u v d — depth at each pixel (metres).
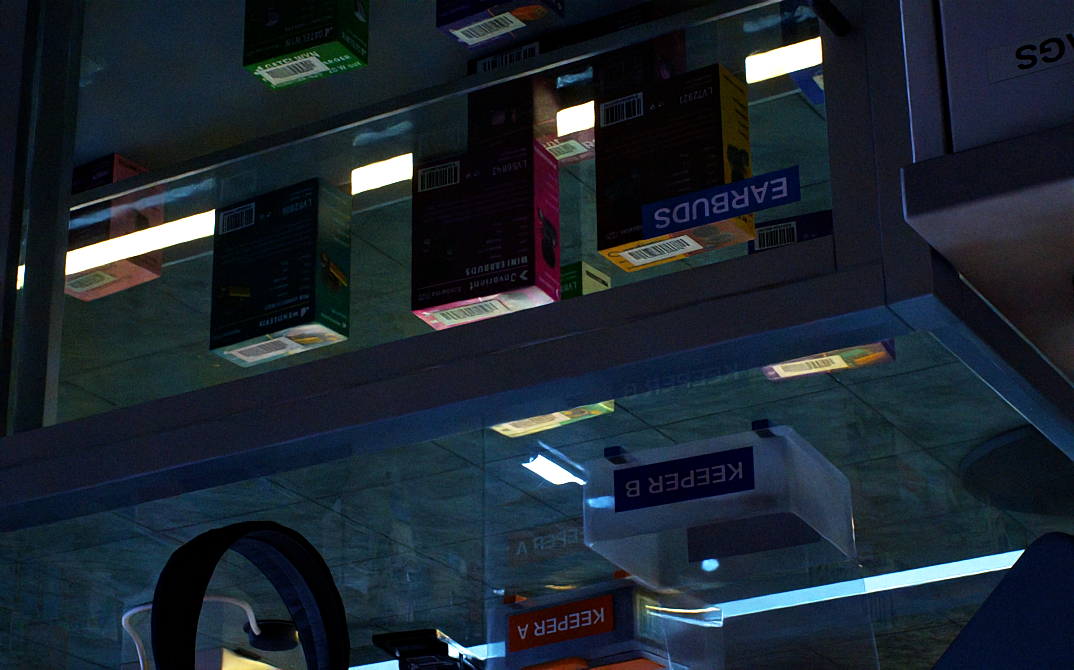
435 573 4.686
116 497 1.430
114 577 4.689
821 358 1.581
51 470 1.433
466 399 1.297
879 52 1.239
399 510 4.344
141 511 4.334
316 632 1.487
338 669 1.476
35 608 4.873
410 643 1.669
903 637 5.143
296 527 4.424
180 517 4.366
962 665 0.139
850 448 4.084
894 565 4.681
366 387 1.334
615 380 1.272
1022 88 1.167
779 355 1.244
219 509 4.328
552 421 1.678
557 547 4.549
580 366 1.267
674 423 3.966
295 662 5.257
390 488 4.236
